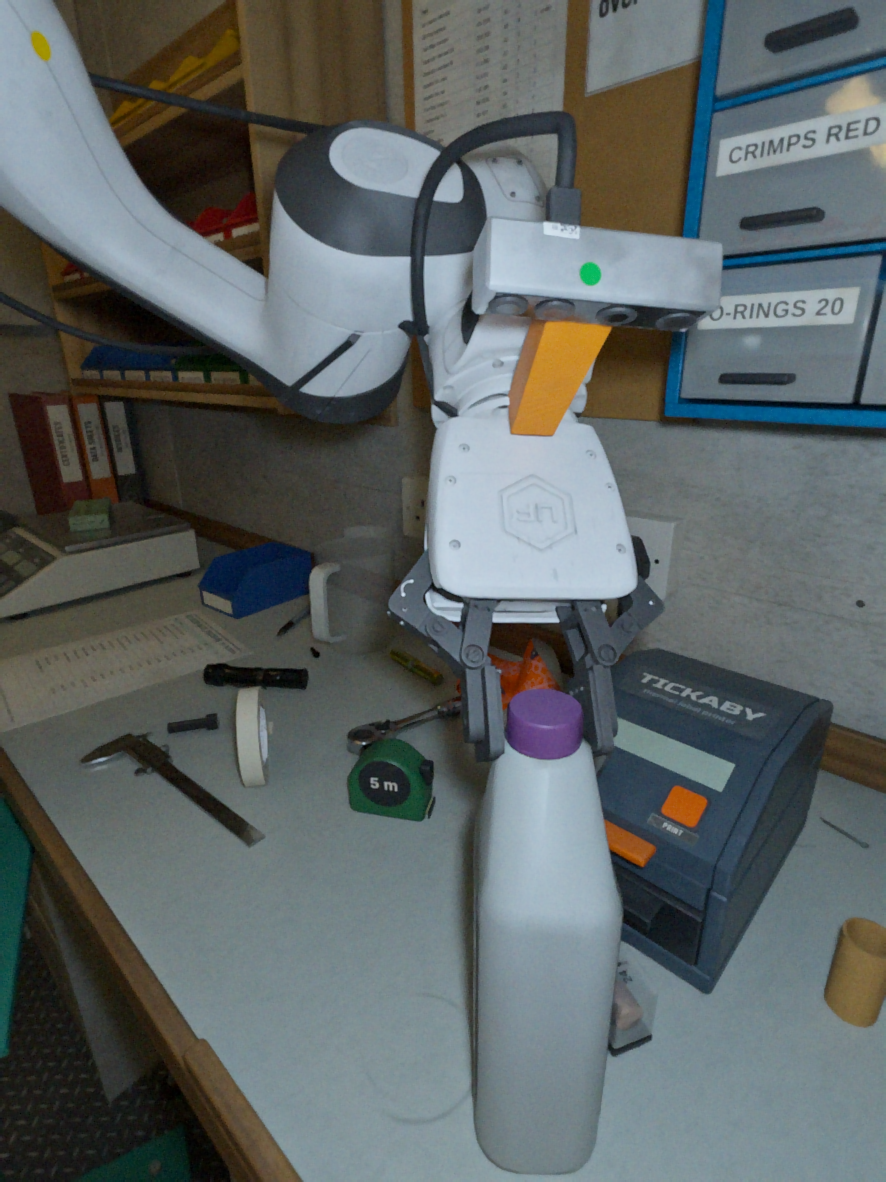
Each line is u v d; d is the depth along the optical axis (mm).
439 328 346
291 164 313
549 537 298
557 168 228
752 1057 361
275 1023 383
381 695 754
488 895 259
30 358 1607
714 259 229
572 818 261
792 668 622
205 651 872
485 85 670
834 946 428
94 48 1231
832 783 590
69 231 366
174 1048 371
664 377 622
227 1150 334
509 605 312
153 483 1595
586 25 585
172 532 1143
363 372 394
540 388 281
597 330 253
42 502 1603
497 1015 269
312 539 1157
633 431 671
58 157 340
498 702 278
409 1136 327
